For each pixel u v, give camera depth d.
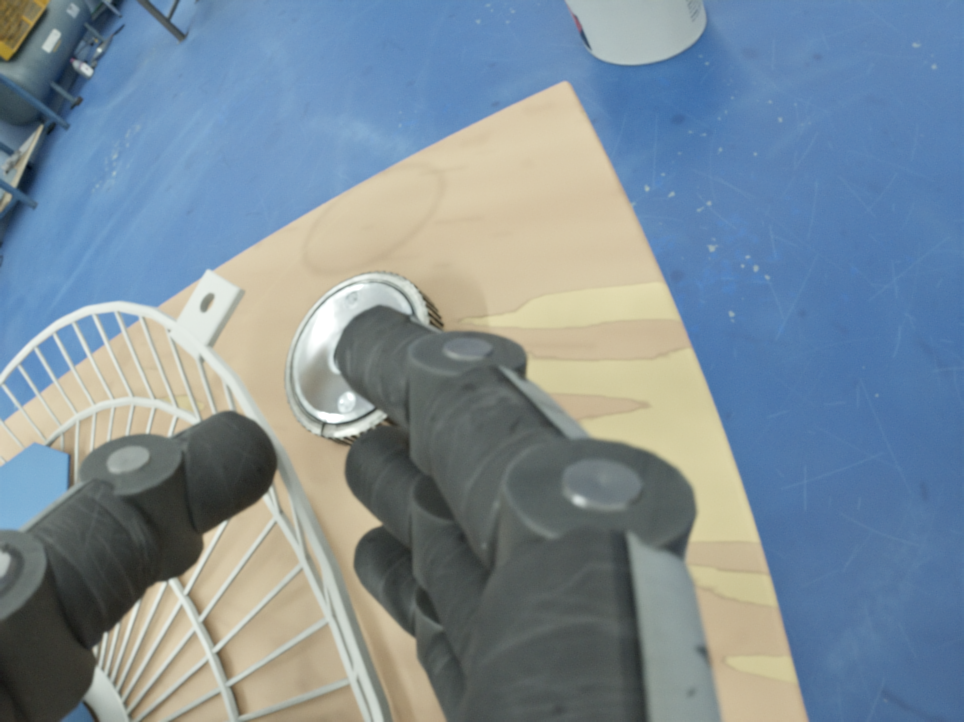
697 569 0.108
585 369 0.137
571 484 0.050
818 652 0.665
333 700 0.130
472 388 0.070
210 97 2.269
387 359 0.085
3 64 3.277
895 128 0.893
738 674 0.095
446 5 1.704
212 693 0.143
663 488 0.050
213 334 0.146
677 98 1.152
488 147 0.181
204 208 1.852
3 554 0.060
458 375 0.073
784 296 0.896
